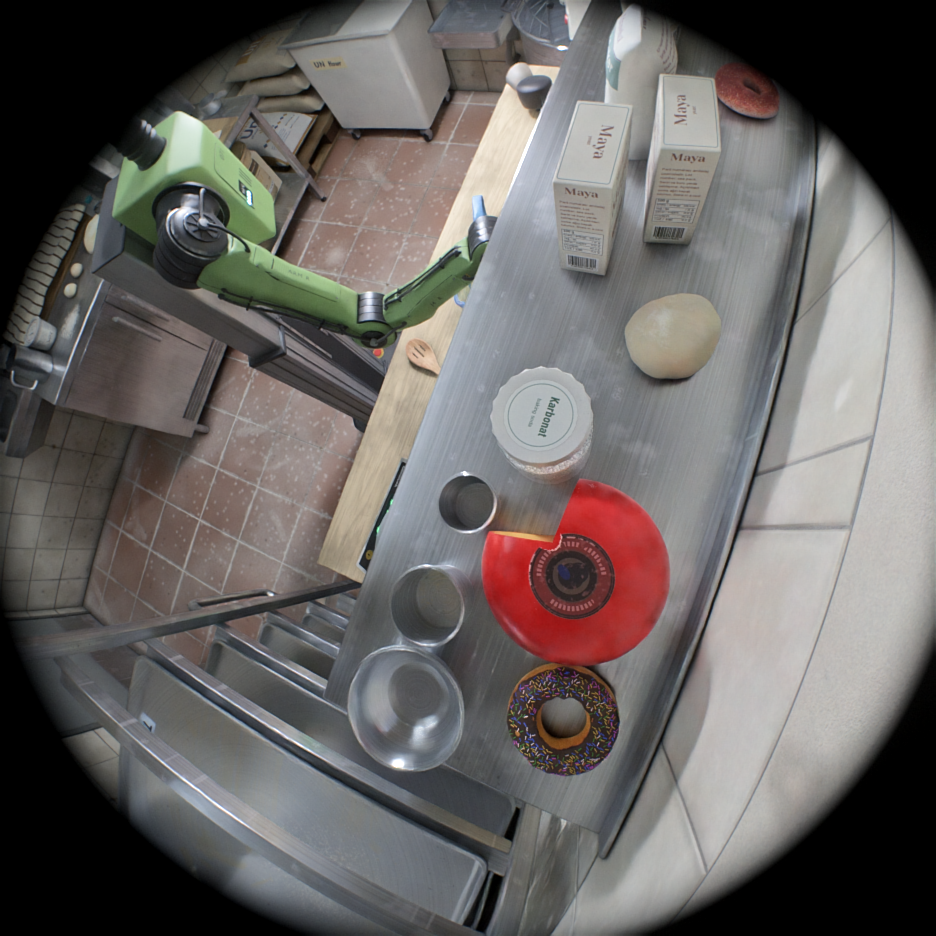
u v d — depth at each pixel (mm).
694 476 403
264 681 730
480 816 615
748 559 315
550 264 465
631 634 296
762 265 411
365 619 461
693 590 390
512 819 1249
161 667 604
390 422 1061
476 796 621
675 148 316
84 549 2335
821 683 177
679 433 411
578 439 315
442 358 1051
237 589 2119
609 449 425
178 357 1898
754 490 350
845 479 214
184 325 1871
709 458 401
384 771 659
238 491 2192
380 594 461
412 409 1052
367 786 516
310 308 740
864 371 222
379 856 496
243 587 2111
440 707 422
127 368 1682
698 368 391
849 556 191
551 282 462
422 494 465
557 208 367
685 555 395
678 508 402
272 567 2085
